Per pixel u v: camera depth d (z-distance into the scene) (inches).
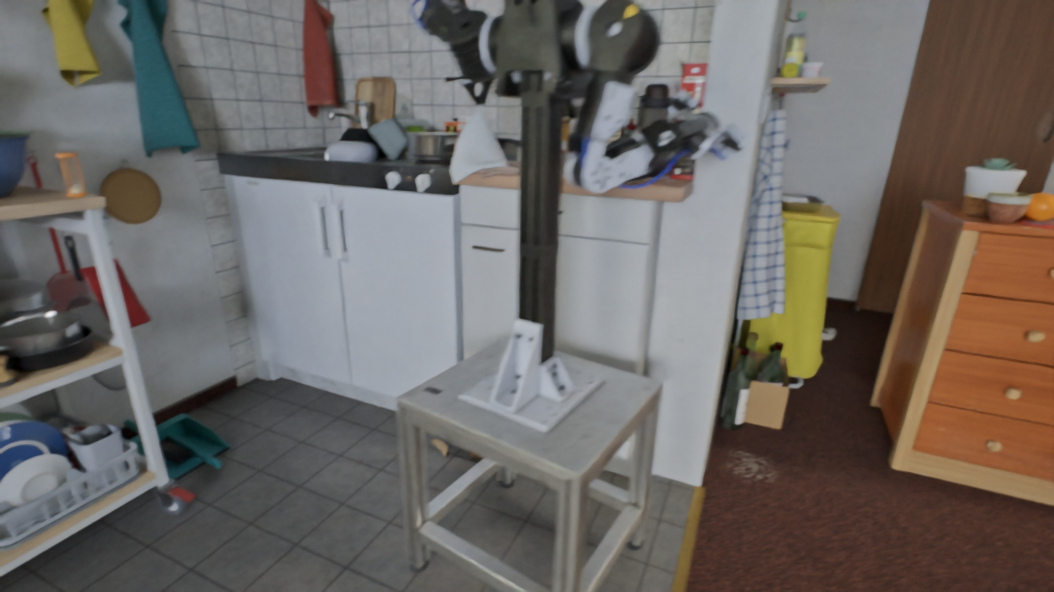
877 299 117.06
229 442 68.13
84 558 50.22
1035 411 57.85
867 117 109.35
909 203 109.40
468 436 40.04
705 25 64.56
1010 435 59.51
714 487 61.72
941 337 59.40
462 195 58.65
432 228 61.16
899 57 104.33
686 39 65.86
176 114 63.03
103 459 50.38
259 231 73.70
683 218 53.49
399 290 66.09
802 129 114.82
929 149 105.38
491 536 53.86
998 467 60.95
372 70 86.34
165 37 64.39
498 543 53.00
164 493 54.45
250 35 74.45
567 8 35.47
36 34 53.36
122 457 50.88
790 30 110.47
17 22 51.92
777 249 71.19
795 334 82.95
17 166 42.76
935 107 103.06
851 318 115.71
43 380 43.86
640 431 48.13
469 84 54.71
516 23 34.62
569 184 52.33
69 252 53.75
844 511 58.36
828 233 75.38
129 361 49.76
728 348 88.47
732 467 65.34
